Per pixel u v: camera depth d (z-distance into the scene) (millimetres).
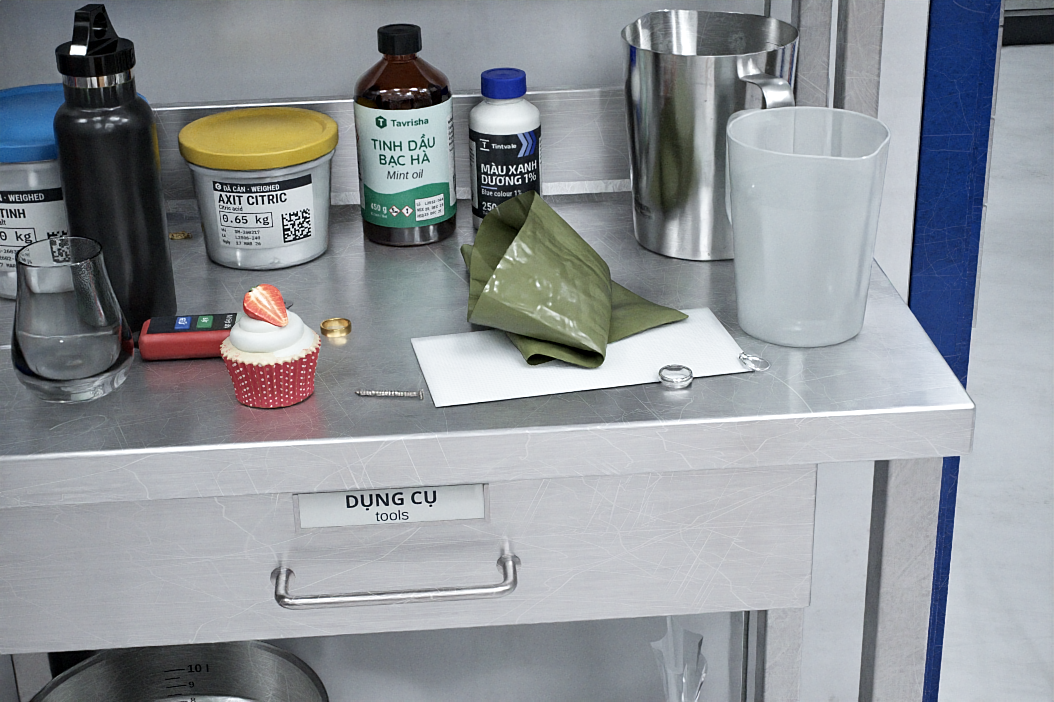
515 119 1448
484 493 1210
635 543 1237
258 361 1176
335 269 1428
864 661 1325
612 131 1553
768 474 1222
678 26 1481
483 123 1451
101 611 1230
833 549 1805
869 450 1185
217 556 1218
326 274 1419
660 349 1263
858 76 1340
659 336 1283
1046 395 3196
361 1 1535
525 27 1555
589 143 1556
